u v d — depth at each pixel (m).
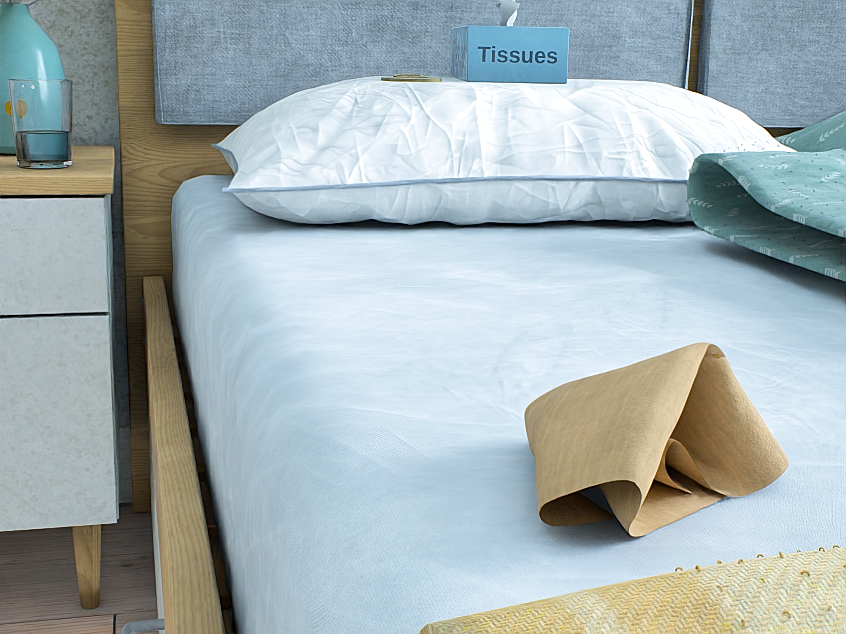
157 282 1.673
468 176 1.174
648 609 0.304
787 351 0.753
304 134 1.187
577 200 1.208
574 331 0.782
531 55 1.335
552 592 0.406
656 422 0.443
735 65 1.827
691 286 0.943
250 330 0.800
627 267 1.013
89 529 1.459
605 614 0.302
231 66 1.644
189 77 1.636
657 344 0.755
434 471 0.520
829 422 0.601
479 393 0.640
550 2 1.727
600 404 0.471
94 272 1.352
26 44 1.500
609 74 1.779
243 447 0.681
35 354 1.356
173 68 1.628
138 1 1.631
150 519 1.772
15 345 1.348
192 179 1.628
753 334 0.795
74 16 1.671
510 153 1.190
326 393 0.634
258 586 0.608
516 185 1.186
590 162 1.202
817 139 1.652
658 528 0.462
